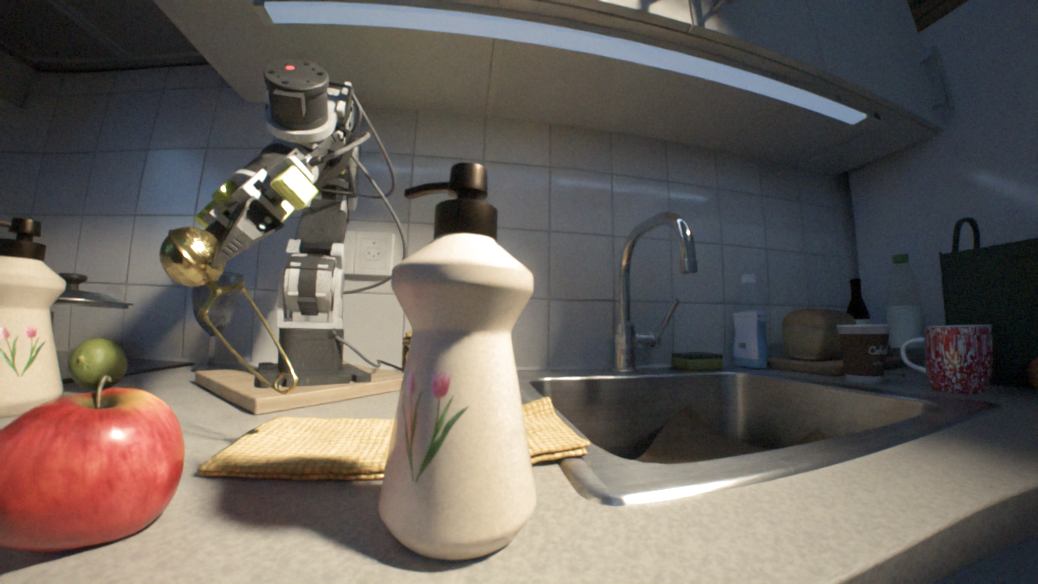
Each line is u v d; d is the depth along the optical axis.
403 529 0.120
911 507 0.129
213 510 0.136
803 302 0.843
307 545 0.124
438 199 0.693
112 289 0.555
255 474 0.173
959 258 0.397
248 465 0.174
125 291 0.561
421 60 0.557
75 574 0.079
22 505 0.076
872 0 0.588
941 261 0.426
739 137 0.765
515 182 0.726
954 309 0.402
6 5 0.416
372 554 0.123
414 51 0.535
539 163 0.739
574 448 0.230
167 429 0.122
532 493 0.144
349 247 0.642
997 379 0.340
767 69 0.534
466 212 0.150
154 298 0.573
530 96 0.659
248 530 0.126
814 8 0.531
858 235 0.869
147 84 0.595
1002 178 0.512
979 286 0.370
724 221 0.815
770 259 0.833
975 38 0.532
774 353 0.811
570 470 0.206
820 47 0.520
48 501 0.079
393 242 0.662
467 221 0.150
